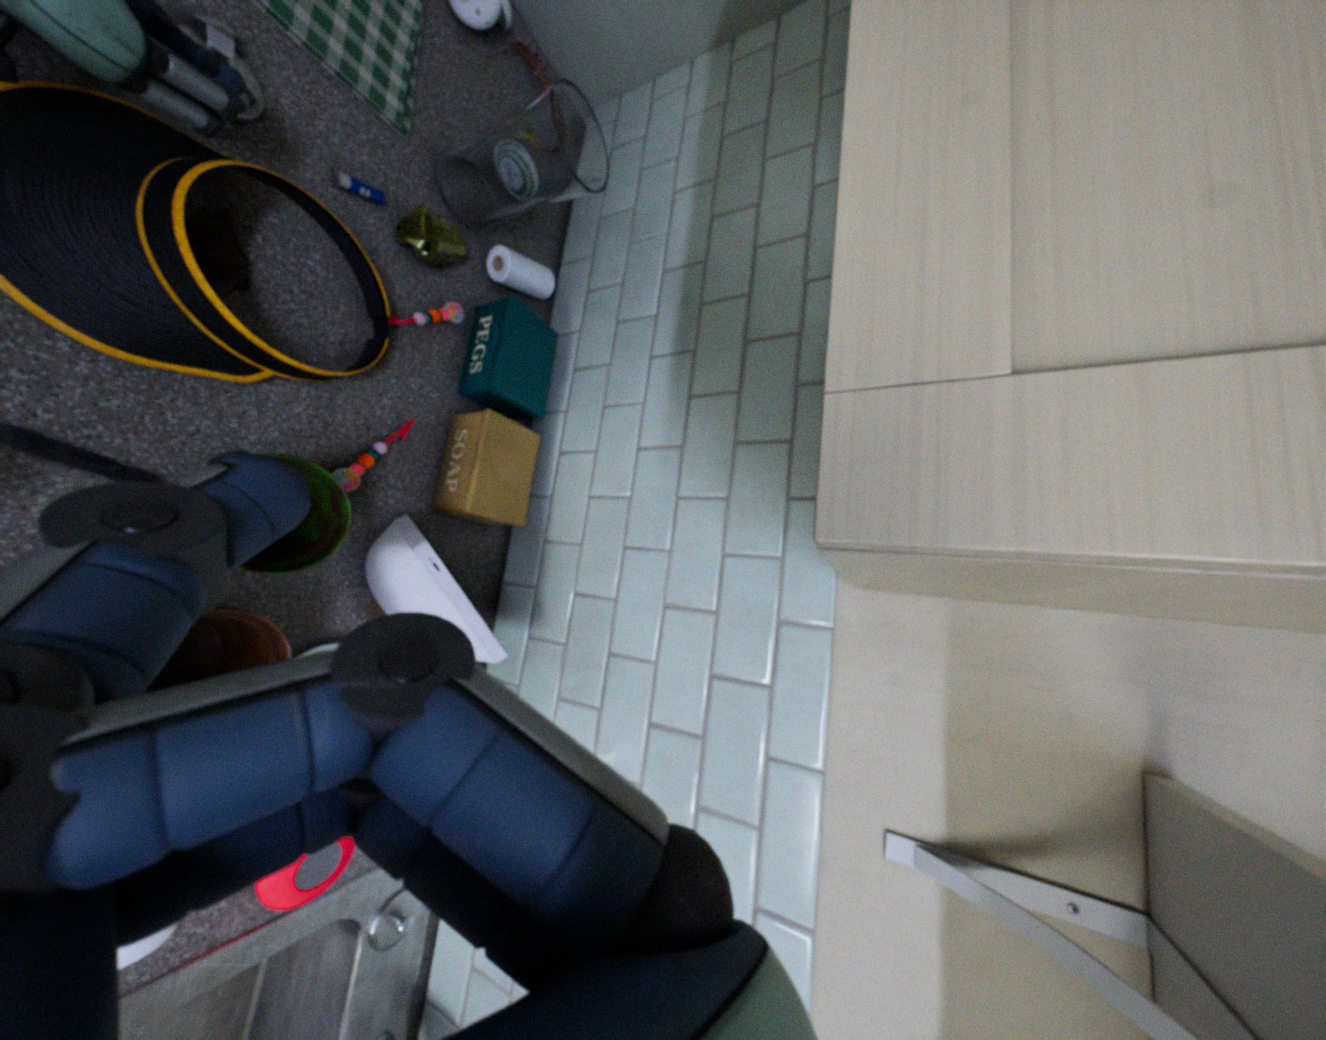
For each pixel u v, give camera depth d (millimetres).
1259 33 156
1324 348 128
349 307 498
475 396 624
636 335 679
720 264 635
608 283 731
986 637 416
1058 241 171
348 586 508
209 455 400
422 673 59
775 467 535
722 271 631
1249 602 202
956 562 186
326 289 477
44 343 320
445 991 596
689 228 676
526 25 713
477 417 590
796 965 424
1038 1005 353
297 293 454
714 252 644
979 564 184
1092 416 149
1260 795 324
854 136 212
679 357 634
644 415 642
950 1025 374
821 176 588
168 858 51
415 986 598
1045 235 174
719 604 533
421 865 64
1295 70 150
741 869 463
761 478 540
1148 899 339
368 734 54
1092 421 149
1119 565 153
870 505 175
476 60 633
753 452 552
